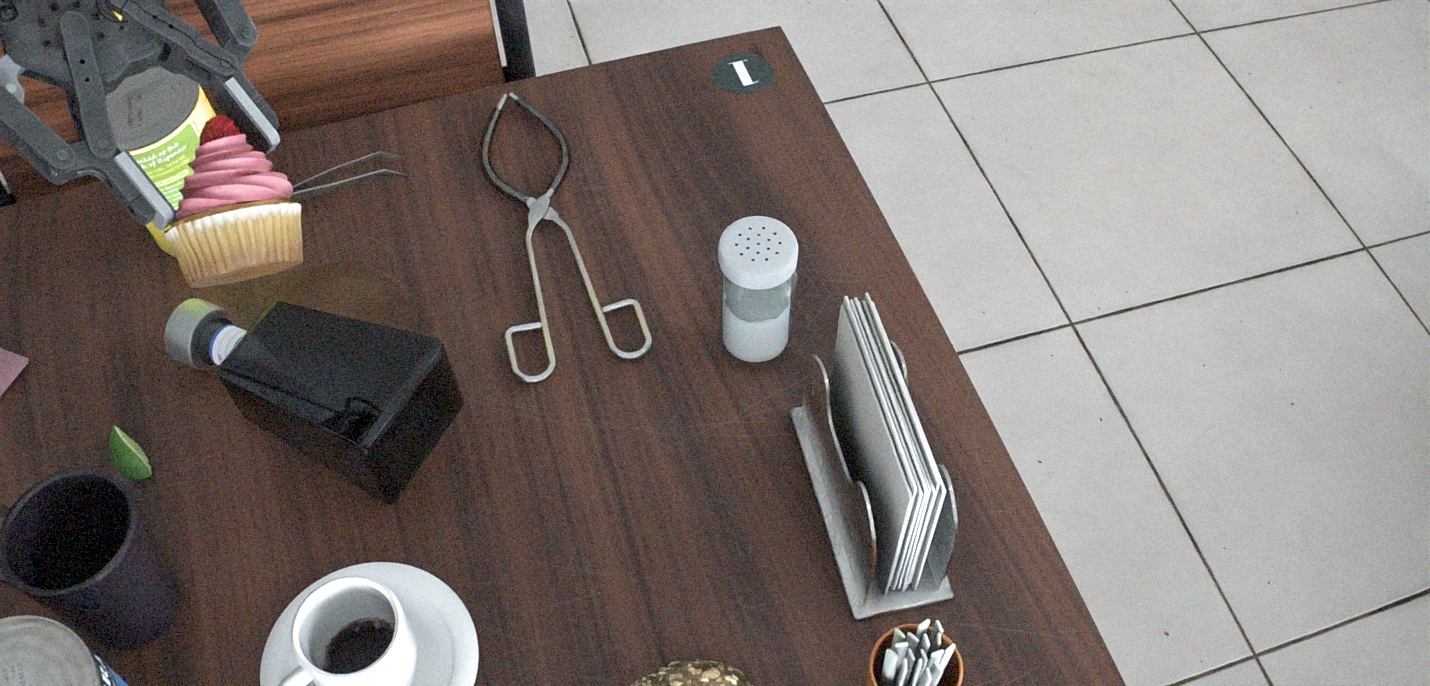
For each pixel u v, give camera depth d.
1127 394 1.631
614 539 0.671
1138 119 1.941
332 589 0.594
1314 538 1.501
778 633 0.638
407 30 0.910
